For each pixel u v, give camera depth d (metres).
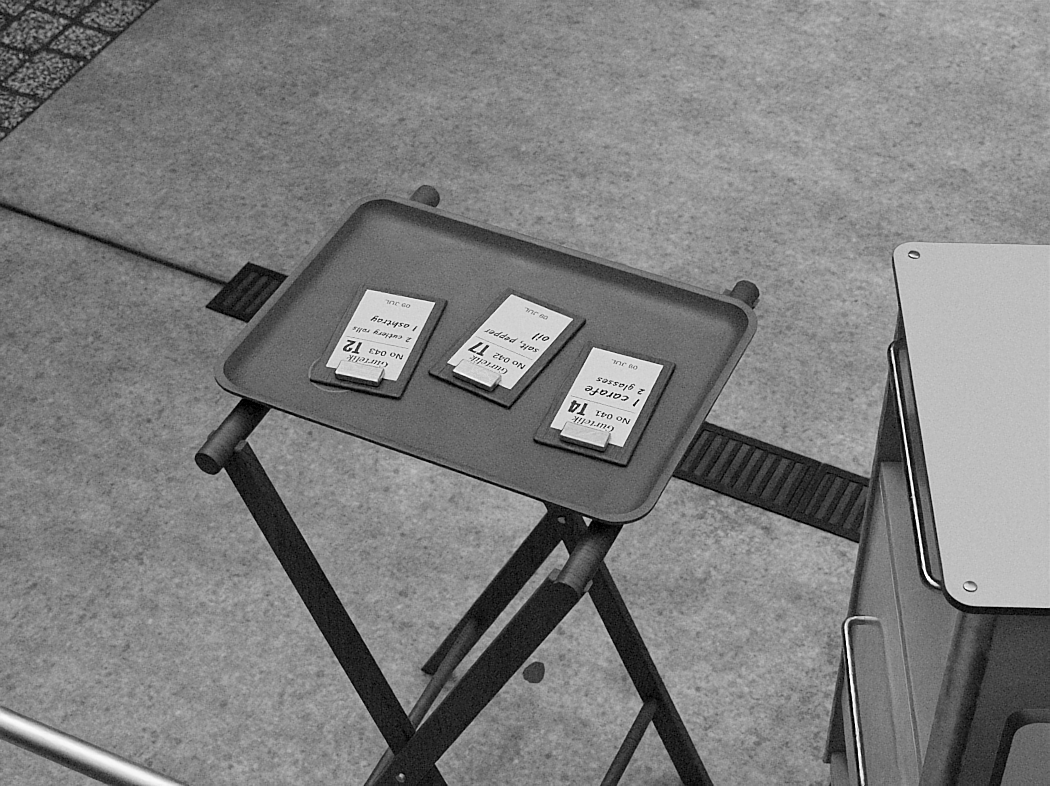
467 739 2.543
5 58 3.653
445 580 2.739
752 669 2.629
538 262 1.984
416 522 2.818
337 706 2.580
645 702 2.405
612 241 3.281
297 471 2.890
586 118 3.534
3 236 3.280
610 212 3.338
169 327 3.118
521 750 2.531
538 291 1.957
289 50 3.684
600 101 3.572
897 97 3.587
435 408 1.835
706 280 3.210
